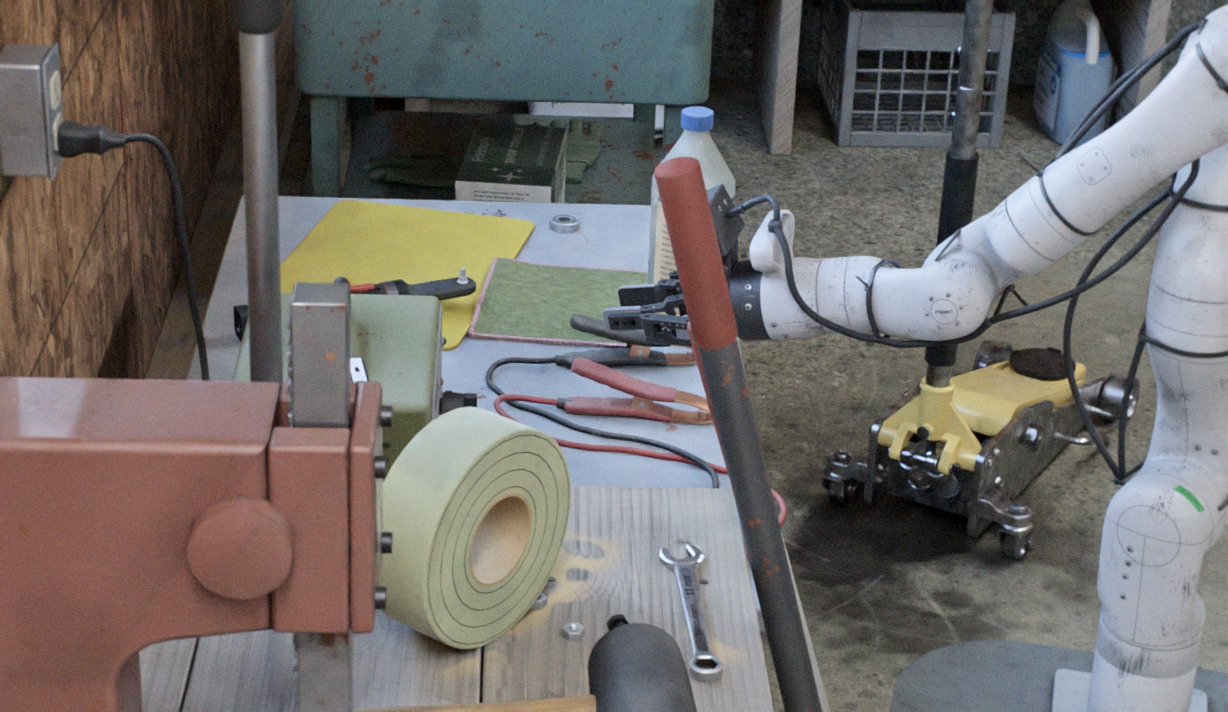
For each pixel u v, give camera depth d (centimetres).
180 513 107.6
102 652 110.6
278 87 394.4
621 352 239.2
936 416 318.4
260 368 116.4
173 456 106.4
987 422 331.3
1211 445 210.8
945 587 315.6
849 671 295.9
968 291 205.2
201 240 333.6
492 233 268.9
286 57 408.8
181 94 320.0
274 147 112.0
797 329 213.2
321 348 106.9
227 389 111.4
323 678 114.5
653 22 295.4
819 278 211.6
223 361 236.5
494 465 148.4
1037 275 414.3
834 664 297.2
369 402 110.8
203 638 153.3
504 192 317.4
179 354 299.6
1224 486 211.9
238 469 106.8
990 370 352.7
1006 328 393.1
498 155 326.5
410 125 373.9
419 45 295.5
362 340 204.9
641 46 296.7
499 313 248.7
